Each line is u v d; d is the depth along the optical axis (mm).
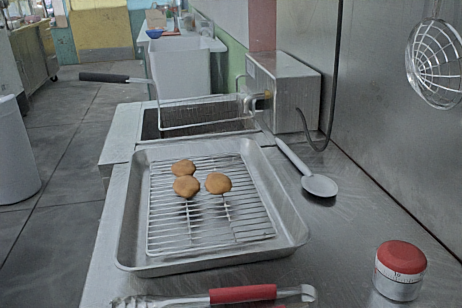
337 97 911
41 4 5939
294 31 1161
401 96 655
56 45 6281
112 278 558
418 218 647
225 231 644
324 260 571
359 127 819
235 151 880
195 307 501
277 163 870
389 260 482
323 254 583
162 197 754
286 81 962
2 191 2329
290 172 828
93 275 565
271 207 704
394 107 680
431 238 606
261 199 688
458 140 534
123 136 1067
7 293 1697
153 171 859
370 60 742
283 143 926
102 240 641
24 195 2406
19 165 2331
